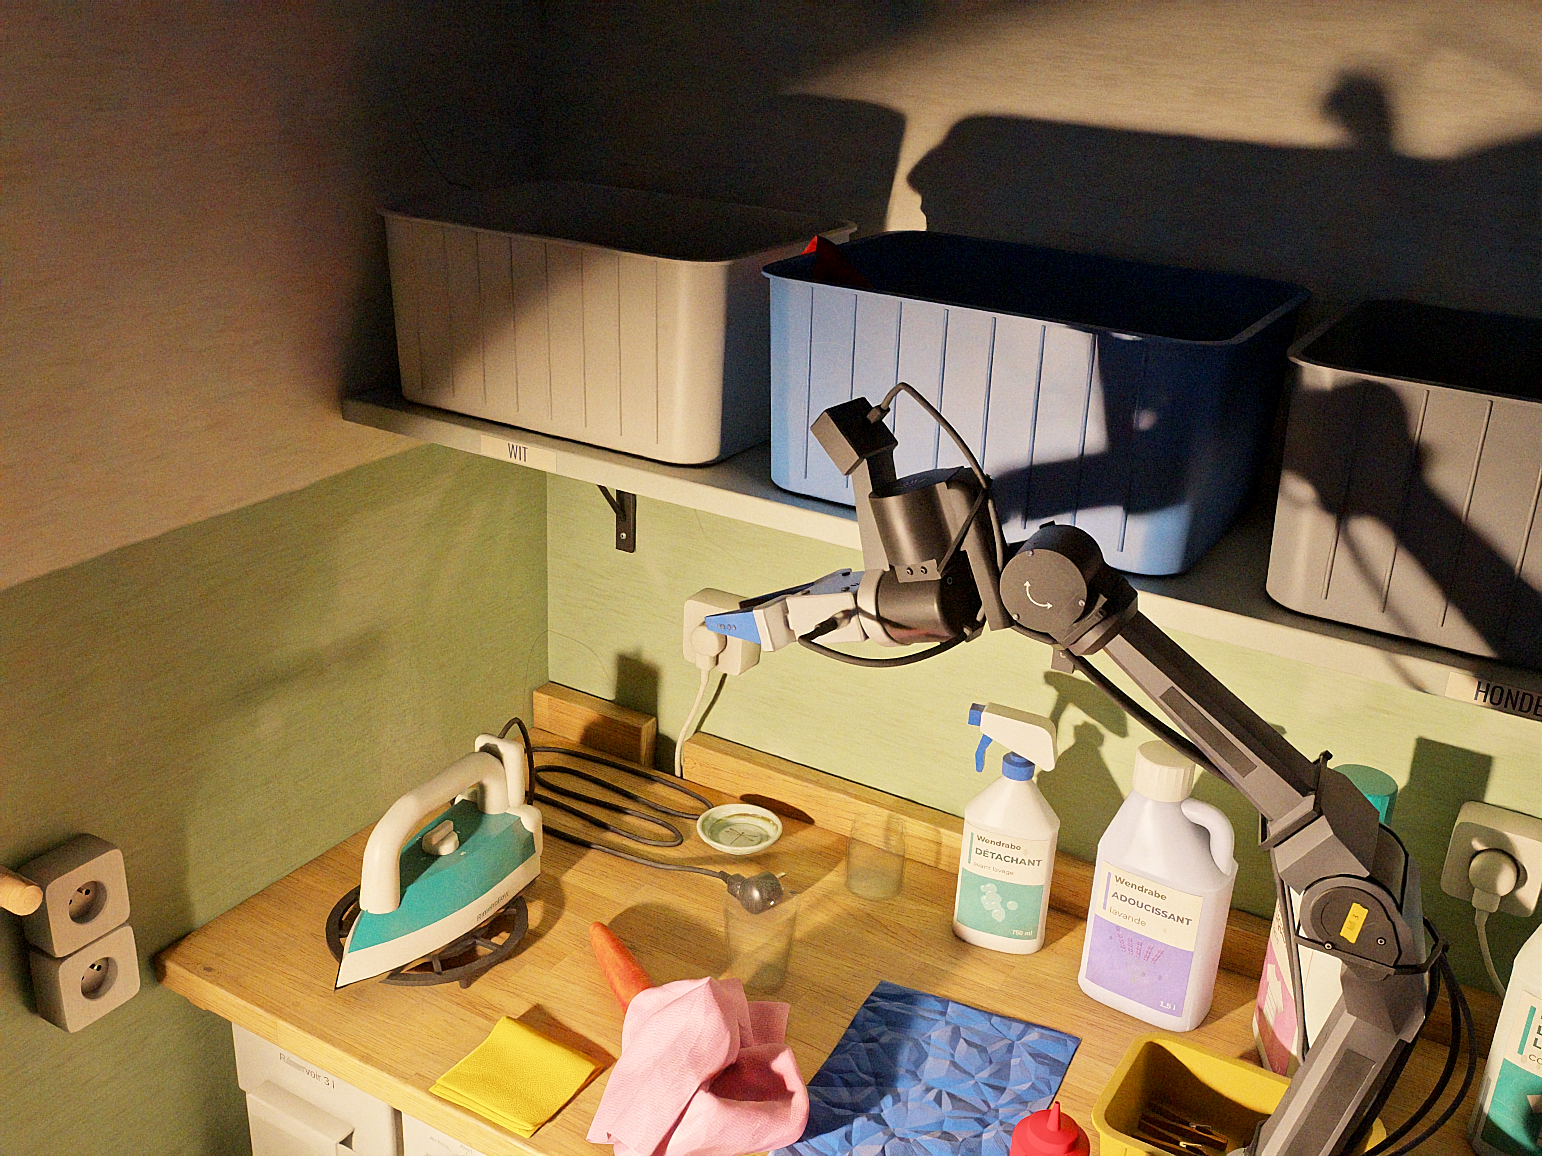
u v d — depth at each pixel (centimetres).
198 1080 160.4
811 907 163.0
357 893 158.2
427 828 156.9
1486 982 146.6
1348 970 94.6
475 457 175.9
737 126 159.7
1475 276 128.1
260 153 139.7
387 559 166.9
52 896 133.6
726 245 160.1
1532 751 137.6
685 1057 128.8
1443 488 104.6
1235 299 135.0
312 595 158.4
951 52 145.6
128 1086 152.1
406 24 151.0
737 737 185.5
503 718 192.5
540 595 193.3
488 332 144.8
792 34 153.3
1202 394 112.2
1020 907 154.4
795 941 157.3
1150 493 115.9
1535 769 137.9
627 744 190.0
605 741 191.8
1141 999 146.8
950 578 99.7
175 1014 155.5
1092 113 140.3
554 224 169.8
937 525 98.0
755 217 157.5
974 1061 141.1
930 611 99.5
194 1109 160.9
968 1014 147.2
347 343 154.7
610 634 191.0
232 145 136.8
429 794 148.5
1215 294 135.7
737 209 158.3
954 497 97.2
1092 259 140.6
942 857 170.4
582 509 187.1
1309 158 131.9
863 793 175.6
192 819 151.6
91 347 129.1
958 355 120.2
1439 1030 146.3
